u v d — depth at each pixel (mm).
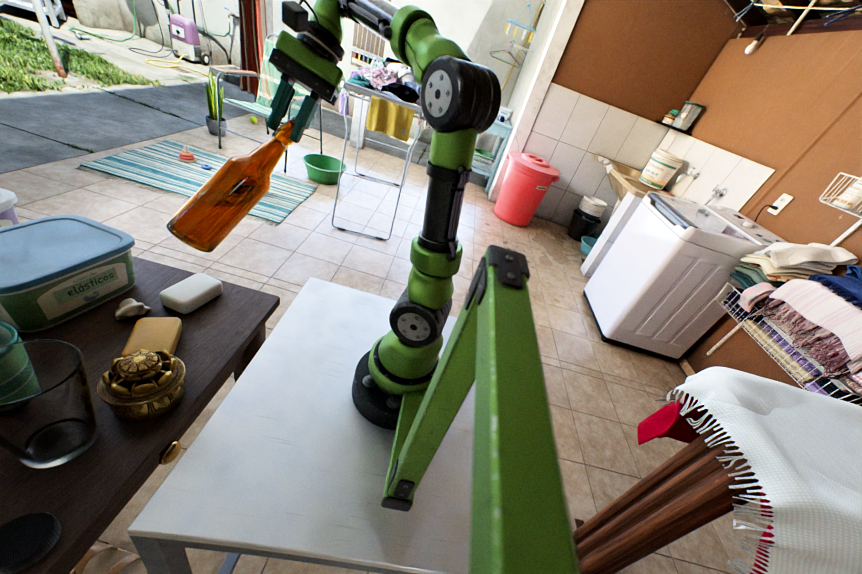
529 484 123
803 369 1577
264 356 656
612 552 1135
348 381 670
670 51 3160
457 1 4216
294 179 2930
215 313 694
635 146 3608
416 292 502
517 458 130
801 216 2047
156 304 670
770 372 1953
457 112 373
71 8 4357
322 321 769
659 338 2394
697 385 887
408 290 510
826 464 739
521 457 131
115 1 4470
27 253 557
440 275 482
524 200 3491
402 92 2078
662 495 1010
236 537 445
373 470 556
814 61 2288
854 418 917
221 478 488
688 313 2258
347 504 508
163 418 522
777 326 1676
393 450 502
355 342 752
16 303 526
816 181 2034
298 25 456
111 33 4385
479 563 113
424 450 382
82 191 2020
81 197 1979
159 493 458
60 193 1955
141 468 475
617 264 2522
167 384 510
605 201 3957
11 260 540
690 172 2906
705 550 1480
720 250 1993
